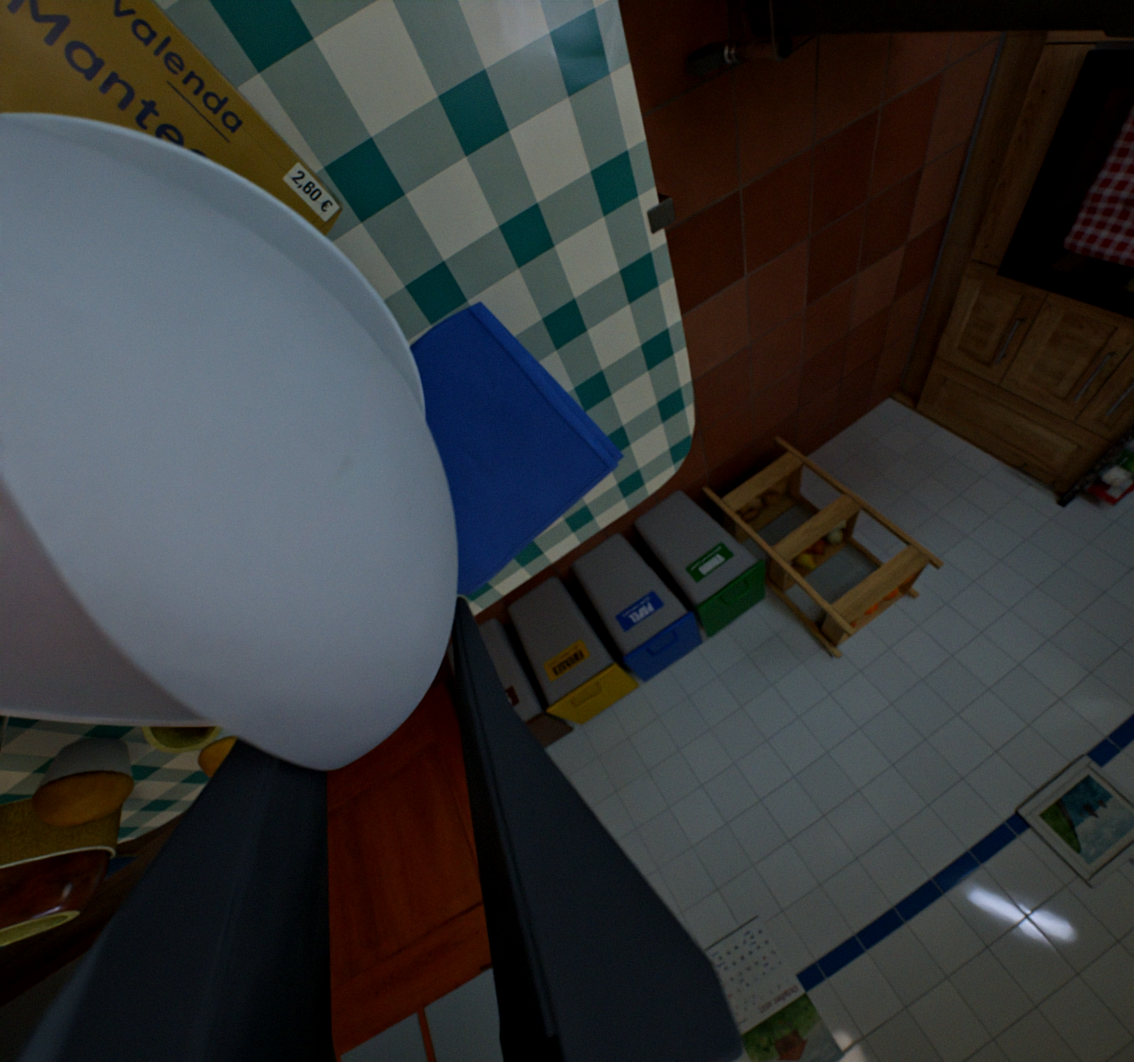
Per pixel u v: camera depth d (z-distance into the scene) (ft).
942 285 5.398
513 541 1.286
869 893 4.141
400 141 0.595
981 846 4.018
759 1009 3.931
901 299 5.464
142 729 0.697
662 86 2.688
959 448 6.249
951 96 3.699
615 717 5.993
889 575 4.729
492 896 0.241
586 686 4.889
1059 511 5.323
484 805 0.230
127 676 0.335
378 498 0.167
